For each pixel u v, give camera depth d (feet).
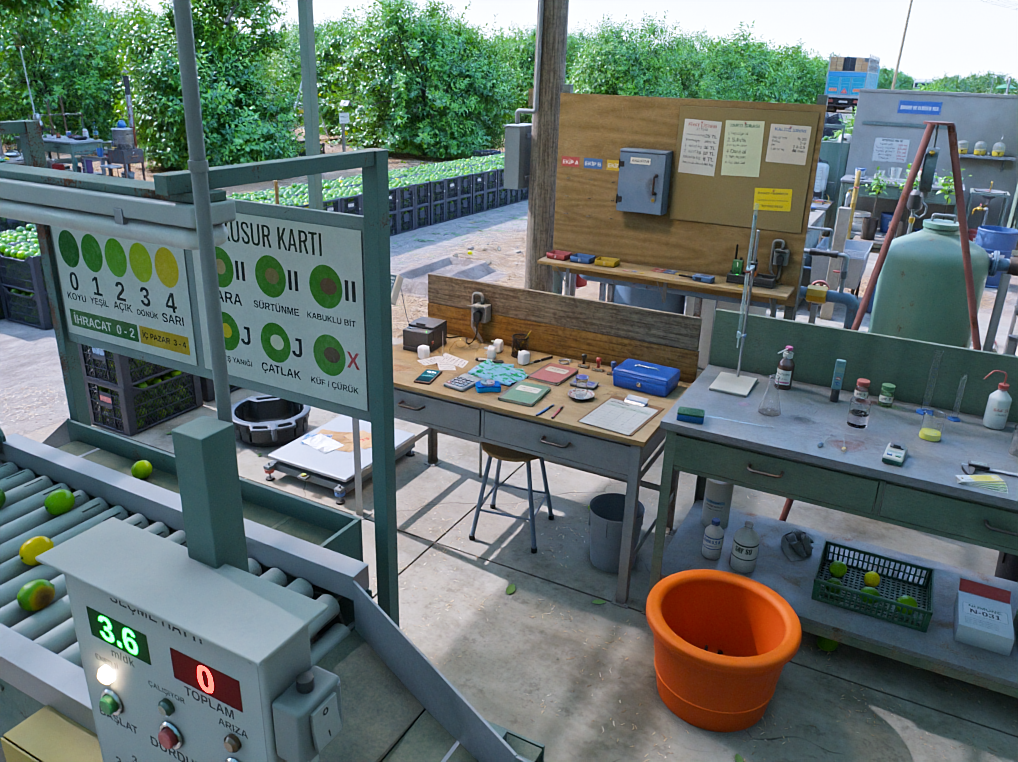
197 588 3.004
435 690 4.979
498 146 64.928
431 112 57.099
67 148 41.425
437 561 11.311
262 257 6.035
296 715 2.763
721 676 8.052
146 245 6.623
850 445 8.864
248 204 5.953
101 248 6.916
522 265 28.342
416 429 15.408
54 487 6.852
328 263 5.743
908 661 8.891
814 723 8.649
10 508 6.514
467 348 12.548
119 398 14.515
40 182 4.467
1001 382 9.523
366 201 5.373
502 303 12.511
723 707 8.298
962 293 14.761
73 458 7.011
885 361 10.079
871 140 33.746
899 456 8.416
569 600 10.563
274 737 2.878
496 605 10.420
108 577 3.050
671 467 9.547
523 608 10.378
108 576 3.056
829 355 10.386
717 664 7.948
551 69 17.787
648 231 15.660
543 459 11.969
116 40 61.890
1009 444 9.005
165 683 3.098
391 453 6.078
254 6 51.978
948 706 8.931
